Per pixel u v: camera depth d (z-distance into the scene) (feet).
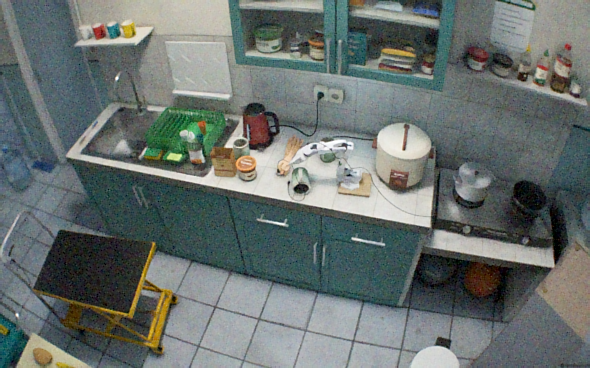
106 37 7.235
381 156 6.567
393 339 7.829
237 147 7.109
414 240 6.583
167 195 7.725
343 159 6.424
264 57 5.970
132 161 7.589
